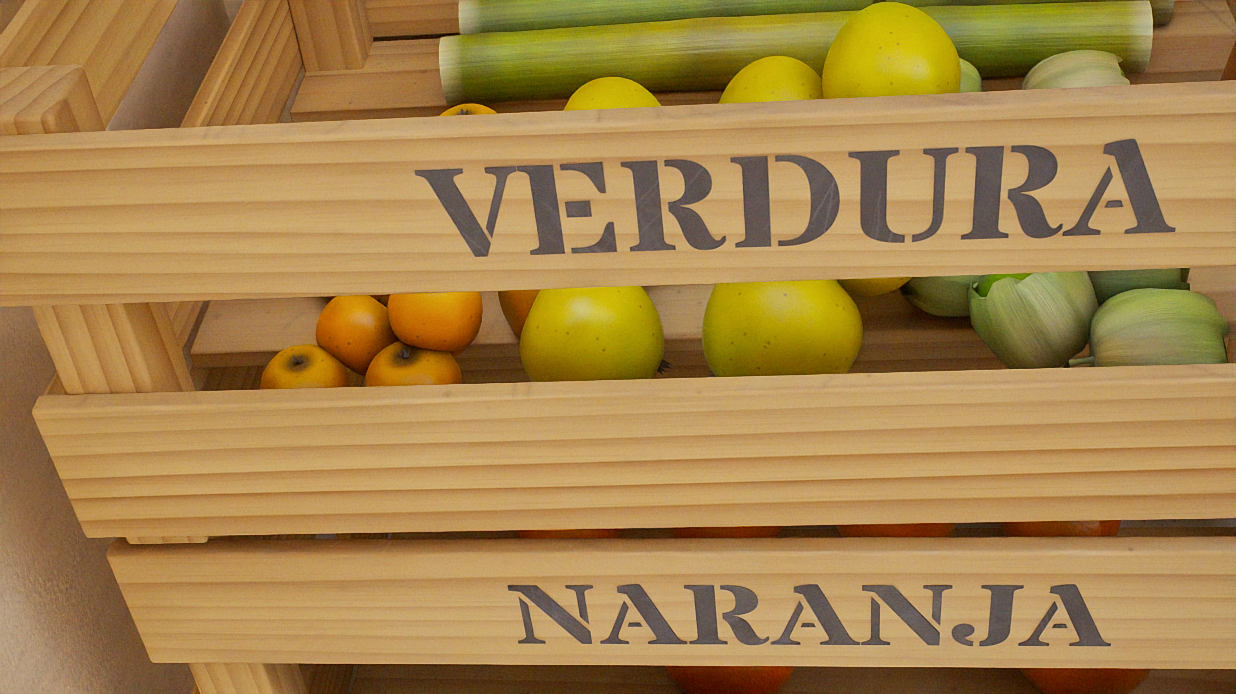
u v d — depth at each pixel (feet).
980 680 2.474
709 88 2.281
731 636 1.759
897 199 1.371
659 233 1.408
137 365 1.584
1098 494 1.577
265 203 1.415
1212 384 1.479
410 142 1.365
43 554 1.972
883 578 1.680
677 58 2.239
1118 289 1.765
